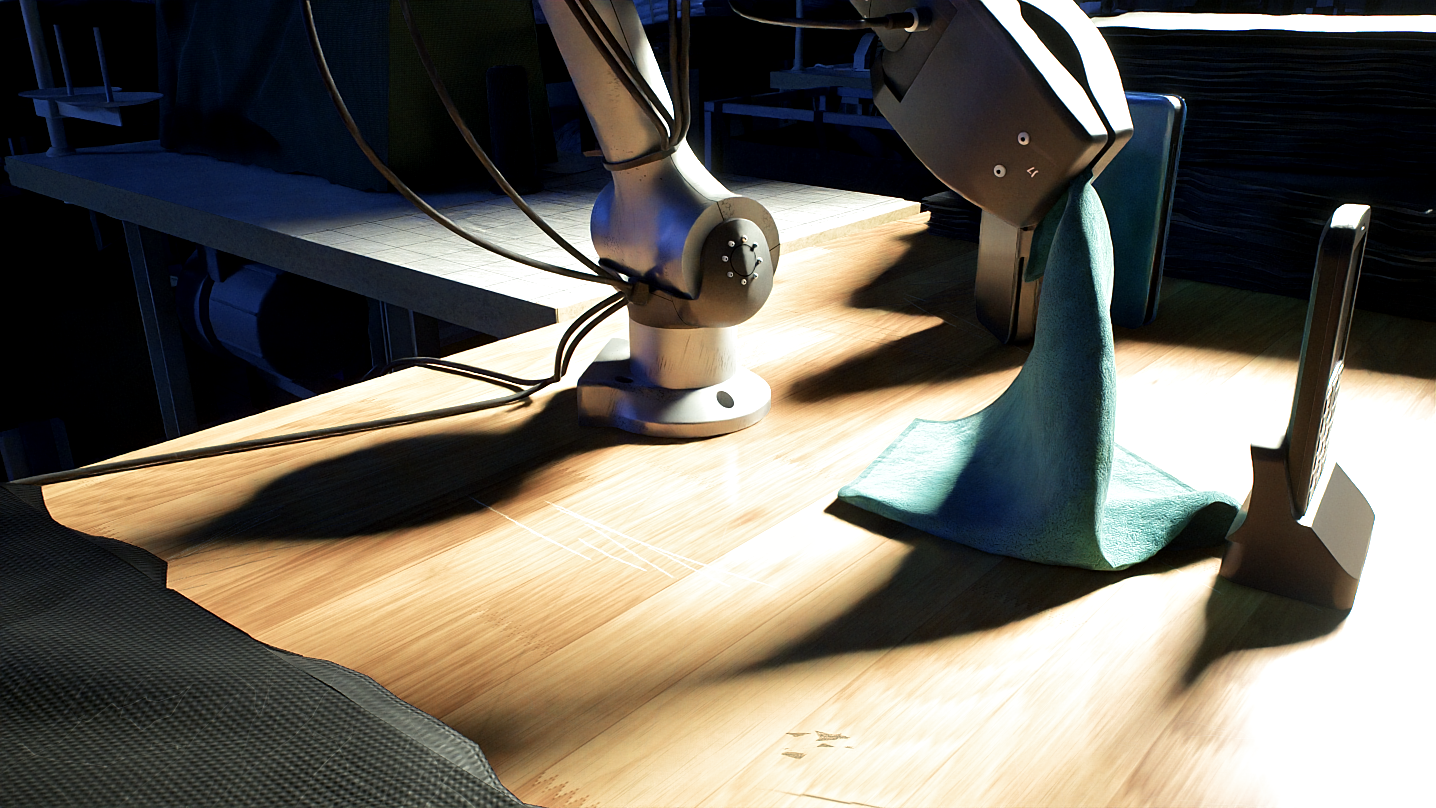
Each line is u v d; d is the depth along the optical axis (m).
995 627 0.451
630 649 0.437
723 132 2.429
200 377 2.613
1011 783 0.365
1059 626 0.451
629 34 0.562
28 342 2.302
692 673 0.422
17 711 0.299
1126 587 0.479
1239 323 0.832
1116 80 0.518
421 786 0.269
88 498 0.565
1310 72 0.862
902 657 0.431
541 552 0.510
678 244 0.588
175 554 0.510
